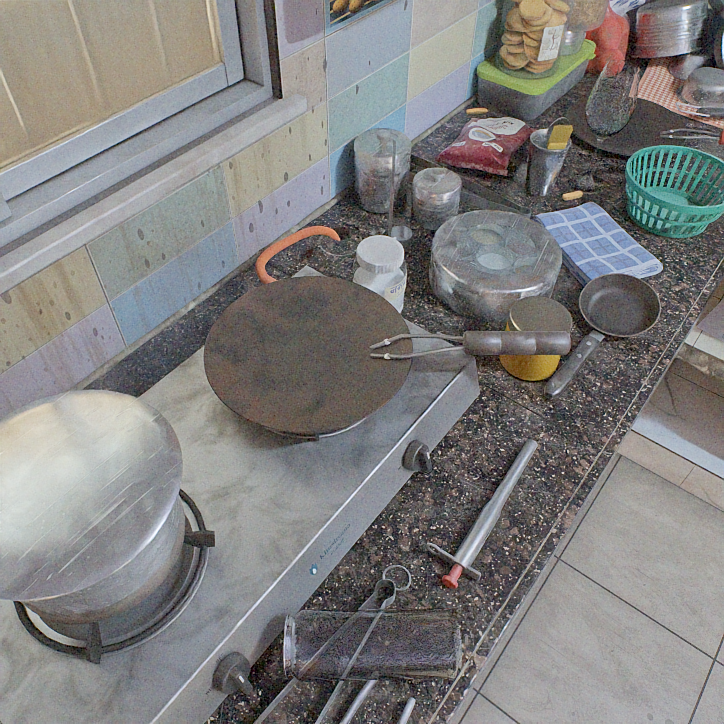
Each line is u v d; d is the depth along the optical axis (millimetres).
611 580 1626
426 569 750
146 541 510
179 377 815
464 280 973
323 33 978
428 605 723
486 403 908
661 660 1503
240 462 735
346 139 1155
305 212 1161
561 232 1132
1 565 493
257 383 756
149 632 605
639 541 1695
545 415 896
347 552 763
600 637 1535
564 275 1085
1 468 545
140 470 547
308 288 852
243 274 1079
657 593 1605
